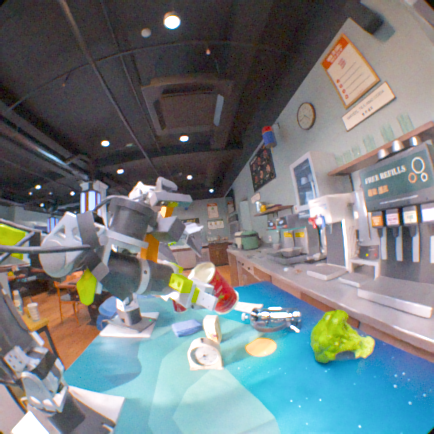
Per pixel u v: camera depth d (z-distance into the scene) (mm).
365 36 438
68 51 820
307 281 955
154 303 914
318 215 1012
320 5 562
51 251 124
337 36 653
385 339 316
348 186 1127
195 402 245
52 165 2478
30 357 113
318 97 1196
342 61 752
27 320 585
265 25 1030
